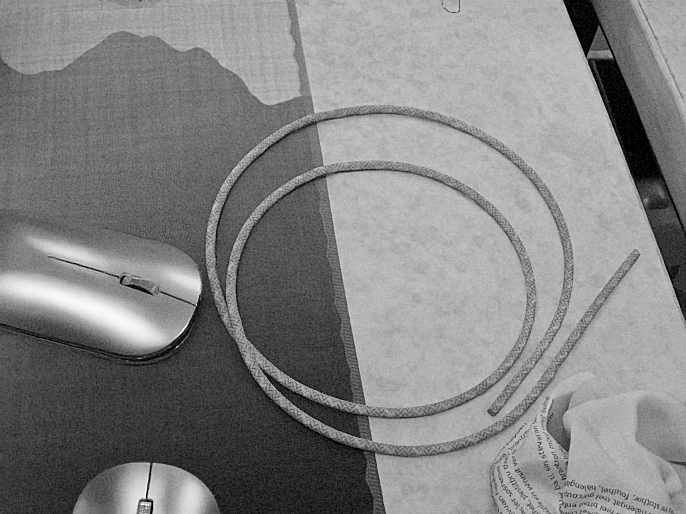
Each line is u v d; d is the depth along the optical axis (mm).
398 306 458
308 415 421
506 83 538
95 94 511
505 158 510
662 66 559
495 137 517
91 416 416
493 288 467
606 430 396
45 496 396
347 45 544
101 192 478
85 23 537
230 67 527
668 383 447
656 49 566
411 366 442
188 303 436
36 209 470
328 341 444
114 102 509
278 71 528
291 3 557
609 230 491
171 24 541
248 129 505
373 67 537
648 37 572
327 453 416
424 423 428
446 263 473
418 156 506
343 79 530
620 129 1069
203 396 425
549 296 467
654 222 987
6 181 477
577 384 423
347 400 430
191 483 392
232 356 437
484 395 437
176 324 429
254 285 457
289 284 459
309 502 404
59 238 438
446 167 504
